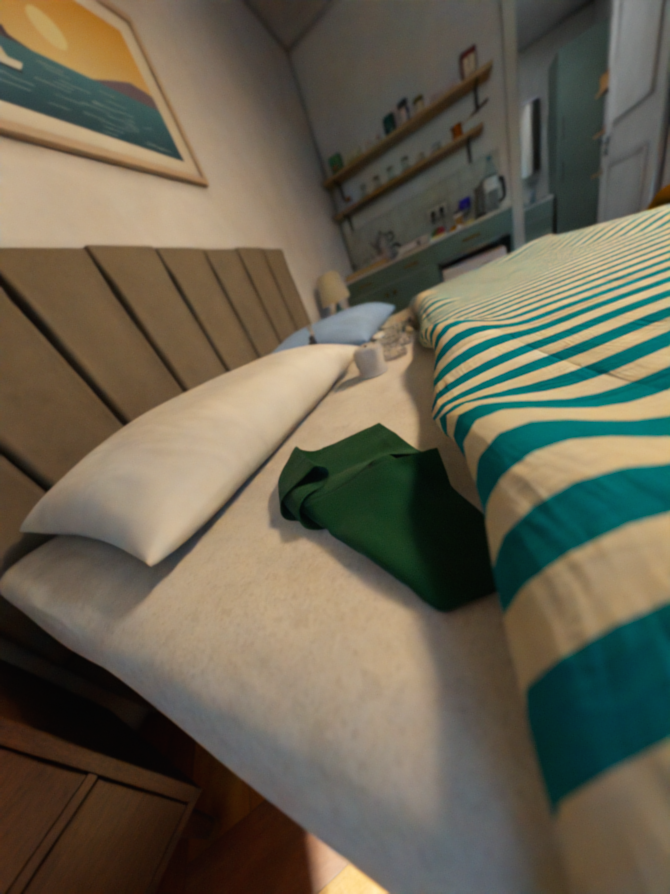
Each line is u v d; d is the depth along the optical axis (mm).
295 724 145
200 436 350
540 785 99
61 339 618
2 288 572
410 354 681
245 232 1370
